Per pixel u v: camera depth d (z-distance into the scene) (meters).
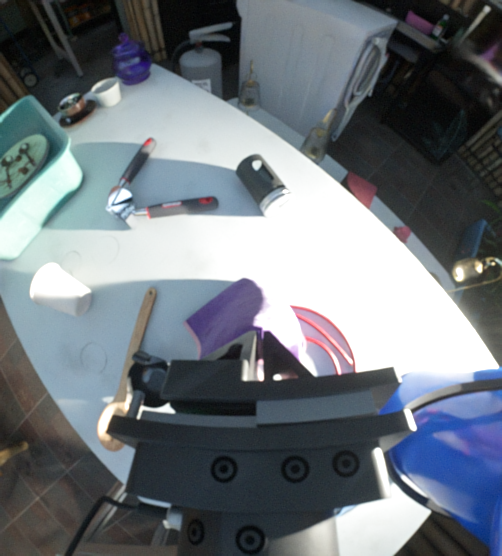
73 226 0.384
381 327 0.386
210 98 0.509
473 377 0.220
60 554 0.206
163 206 0.374
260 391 0.070
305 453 0.055
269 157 0.463
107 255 0.375
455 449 0.165
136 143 0.449
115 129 0.459
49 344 0.320
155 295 0.359
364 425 0.056
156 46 1.452
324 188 0.454
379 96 1.771
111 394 0.313
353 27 0.555
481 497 0.108
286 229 0.419
